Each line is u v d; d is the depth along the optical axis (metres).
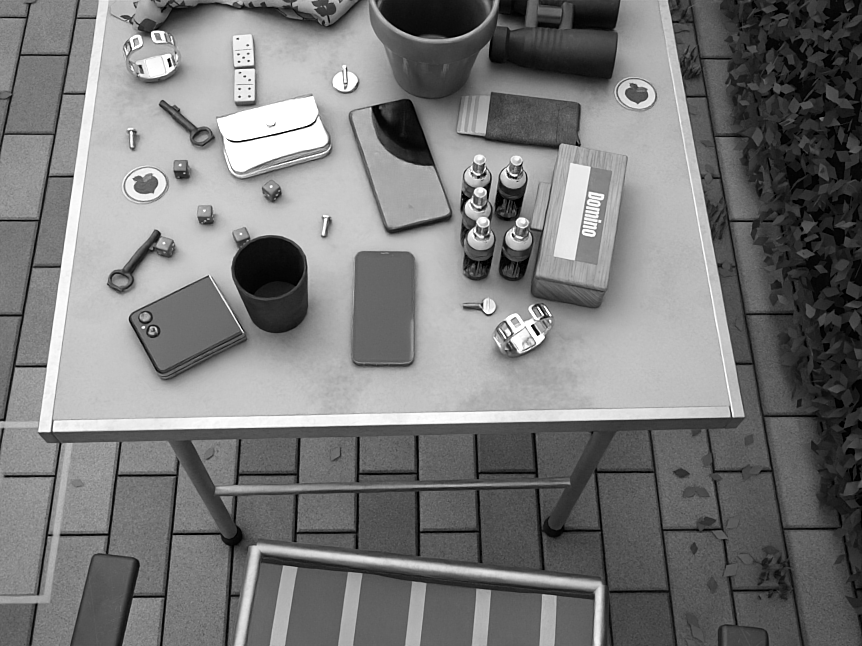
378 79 1.211
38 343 1.811
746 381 1.814
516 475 1.727
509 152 1.169
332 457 1.730
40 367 1.798
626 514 1.701
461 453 1.741
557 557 1.666
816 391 1.692
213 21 1.244
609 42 1.175
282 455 1.731
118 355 1.044
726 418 1.032
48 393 1.023
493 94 1.190
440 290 1.087
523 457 1.741
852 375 1.598
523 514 1.697
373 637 1.168
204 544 1.660
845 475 1.742
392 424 1.018
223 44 1.229
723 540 1.692
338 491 1.444
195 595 1.623
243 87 1.191
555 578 1.187
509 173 1.059
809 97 1.908
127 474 1.713
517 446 1.750
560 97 1.206
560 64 1.191
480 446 1.748
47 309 1.842
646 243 1.120
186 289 1.060
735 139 2.051
